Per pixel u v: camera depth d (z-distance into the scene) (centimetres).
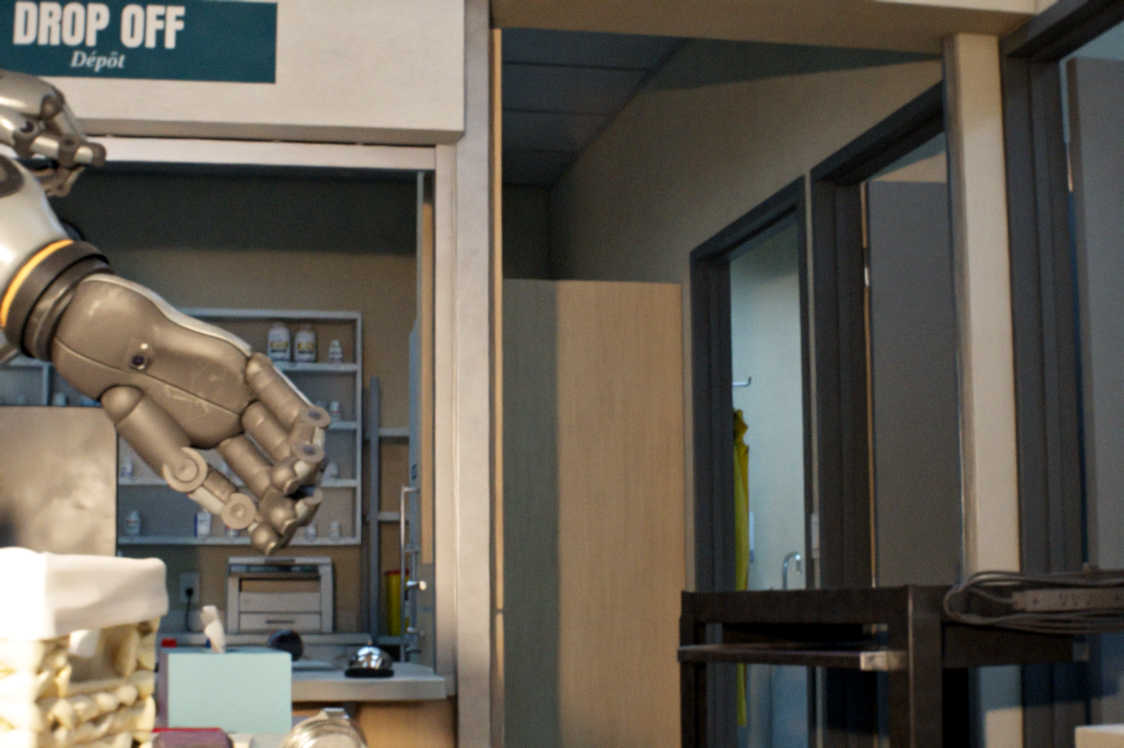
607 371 594.5
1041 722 347.0
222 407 94.0
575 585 584.2
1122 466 351.4
